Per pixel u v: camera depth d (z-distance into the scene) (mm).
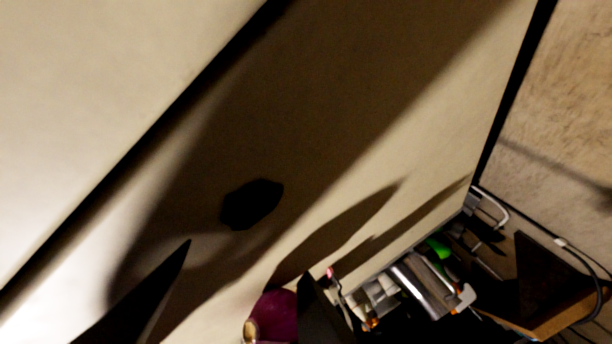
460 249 1134
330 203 182
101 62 62
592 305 385
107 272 117
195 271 155
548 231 427
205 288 179
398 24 99
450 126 191
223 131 94
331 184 163
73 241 98
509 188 434
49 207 81
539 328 405
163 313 174
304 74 94
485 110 202
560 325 394
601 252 358
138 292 57
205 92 85
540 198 383
